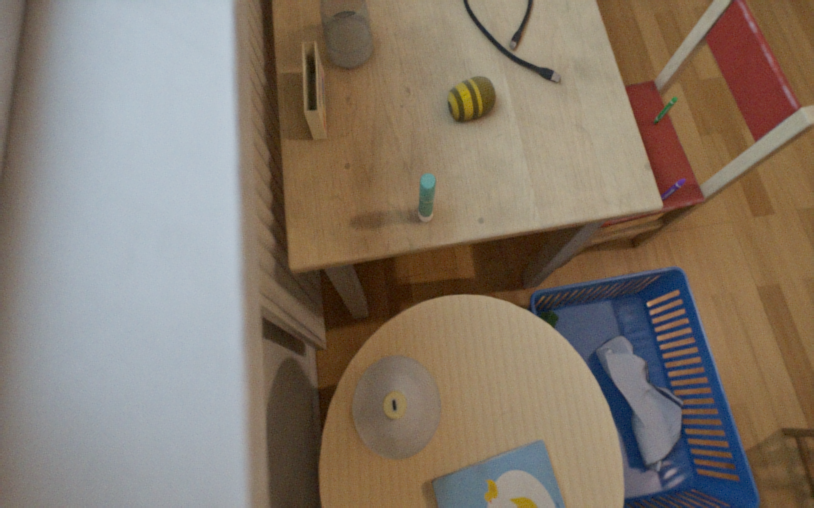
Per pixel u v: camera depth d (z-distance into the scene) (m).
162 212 0.252
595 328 1.086
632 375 1.007
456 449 0.543
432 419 0.458
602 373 1.055
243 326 0.235
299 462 0.821
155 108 0.272
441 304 0.595
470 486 0.517
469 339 0.582
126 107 0.272
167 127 0.268
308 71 0.643
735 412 1.036
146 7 0.294
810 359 1.072
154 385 0.225
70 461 0.215
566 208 0.615
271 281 0.580
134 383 0.225
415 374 0.459
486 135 0.647
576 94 0.669
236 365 0.228
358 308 0.994
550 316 1.084
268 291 0.580
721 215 1.179
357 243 0.598
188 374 0.227
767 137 0.716
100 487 0.212
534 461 0.525
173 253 0.245
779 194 1.198
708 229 1.167
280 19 0.705
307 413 0.936
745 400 1.044
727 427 0.881
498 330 0.585
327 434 0.547
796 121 0.664
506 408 0.557
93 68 0.280
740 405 1.040
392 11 0.711
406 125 0.651
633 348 1.073
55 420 0.220
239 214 0.254
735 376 1.059
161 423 0.220
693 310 0.937
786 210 1.185
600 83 0.675
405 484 0.532
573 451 0.543
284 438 0.746
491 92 0.627
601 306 1.102
